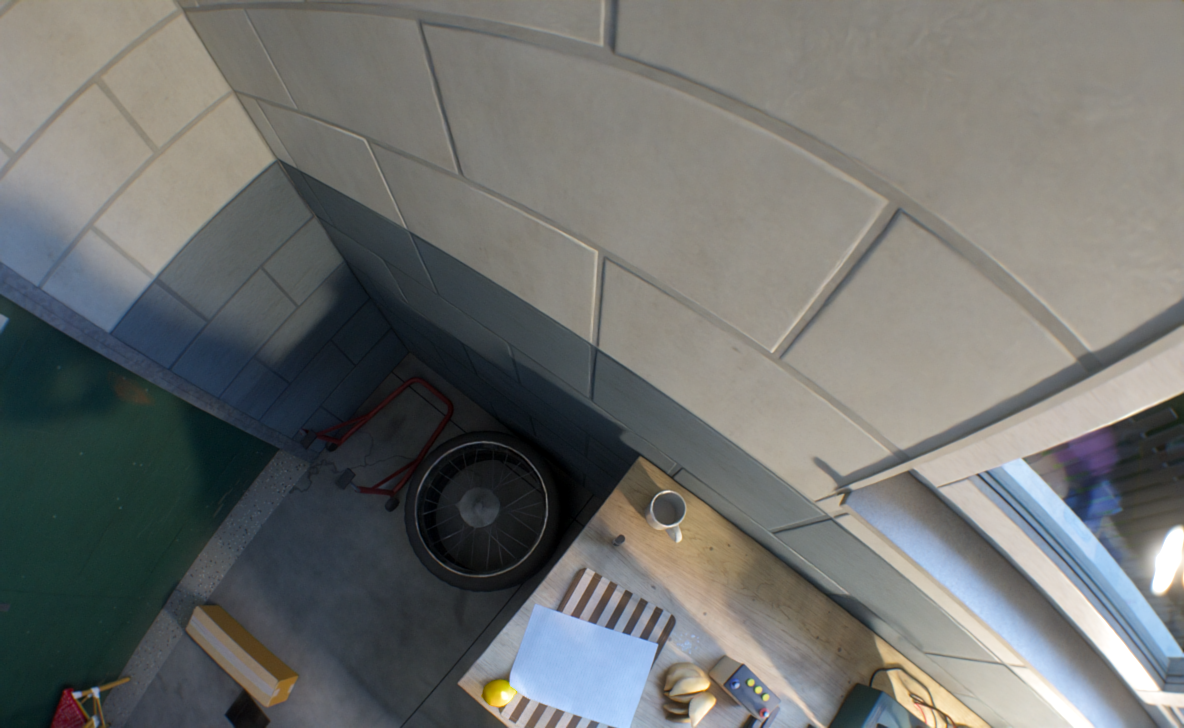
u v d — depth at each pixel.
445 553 1.836
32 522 1.038
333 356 1.785
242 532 1.995
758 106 0.249
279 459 2.105
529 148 0.447
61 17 0.381
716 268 0.418
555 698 0.894
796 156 0.262
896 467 0.431
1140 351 0.142
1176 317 0.111
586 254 0.553
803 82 0.213
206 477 1.760
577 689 0.897
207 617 1.705
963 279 0.232
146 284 0.936
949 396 0.313
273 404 1.645
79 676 1.480
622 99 0.319
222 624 1.732
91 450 1.173
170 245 0.935
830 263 0.315
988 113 0.144
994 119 0.144
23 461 0.937
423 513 1.757
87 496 1.229
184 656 1.801
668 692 0.876
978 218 0.194
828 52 0.186
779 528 0.829
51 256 0.665
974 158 0.169
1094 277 0.150
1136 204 0.103
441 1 0.321
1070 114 0.107
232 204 1.023
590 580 0.972
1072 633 0.416
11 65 0.358
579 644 0.928
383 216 0.914
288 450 1.869
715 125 0.286
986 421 0.295
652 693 0.884
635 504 1.021
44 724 1.321
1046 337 0.203
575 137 0.392
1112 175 0.107
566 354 0.879
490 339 1.139
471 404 2.114
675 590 0.952
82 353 0.995
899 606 0.684
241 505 2.041
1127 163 0.096
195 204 0.928
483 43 0.346
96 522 1.310
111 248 0.795
